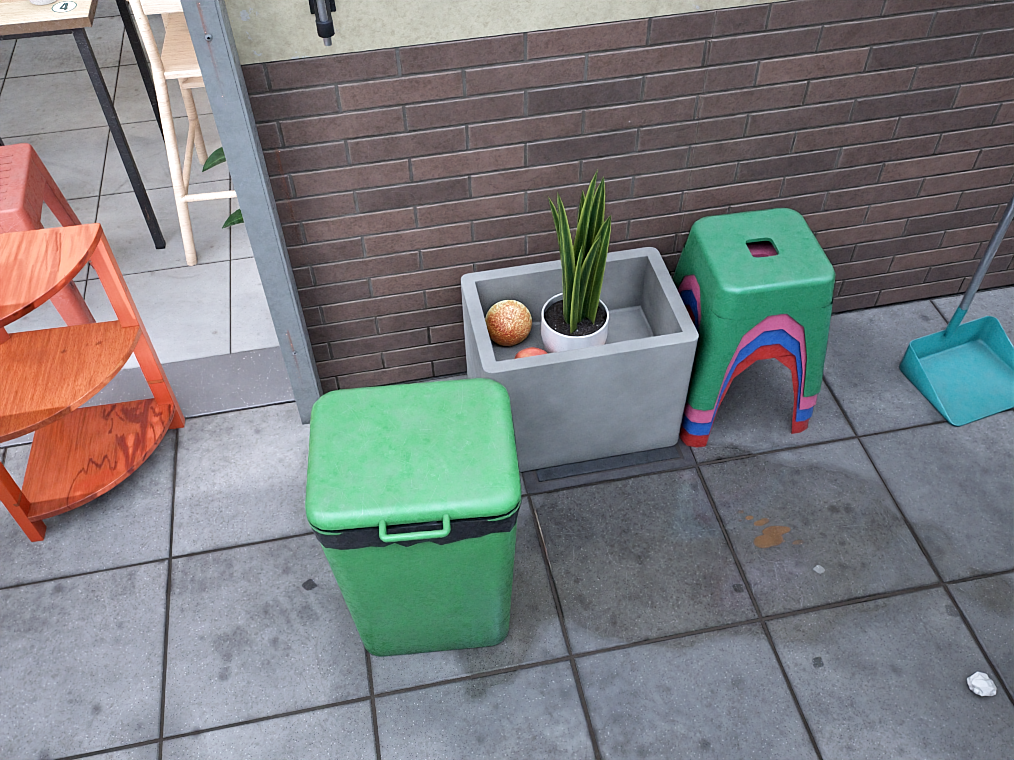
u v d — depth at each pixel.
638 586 1.949
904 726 1.743
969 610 1.898
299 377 2.138
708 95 1.897
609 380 1.966
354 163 1.849
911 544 2.005
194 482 2.151
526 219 2.039
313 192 1.880
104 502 2.119
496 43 1.720
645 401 2.043
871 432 2.212
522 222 2.043
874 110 2.009
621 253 2.115
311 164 1.831
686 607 1.914
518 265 2.133
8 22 2.151
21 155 2.266
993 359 2.355
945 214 2.288
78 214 2.834
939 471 2.131
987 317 2.339
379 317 2.168
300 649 1.869
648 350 1.919
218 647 1.875
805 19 1.812
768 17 1.796
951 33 1.904
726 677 1.812
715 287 1.907
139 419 2.164
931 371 2.332
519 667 1.839
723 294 1.890
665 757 1.712
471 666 1.838
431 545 1.528
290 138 1.780
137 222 2.802
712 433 2.218
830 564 1.975
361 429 1.561
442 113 1.805
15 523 2.086
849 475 2.128
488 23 1.689
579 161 1.955
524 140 1.888
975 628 1.871
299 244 1.971
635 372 1.963
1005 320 2.454
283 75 1.684
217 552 2.025
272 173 1.829
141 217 2.818
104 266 1.873
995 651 1.838
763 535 2.024
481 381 1.629
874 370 2.343
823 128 2.018
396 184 1.908
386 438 1.547
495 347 2.145
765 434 2.212
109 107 2.371
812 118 1.991
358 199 1.913
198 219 2.807
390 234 1.996
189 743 1.749
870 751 1.713
